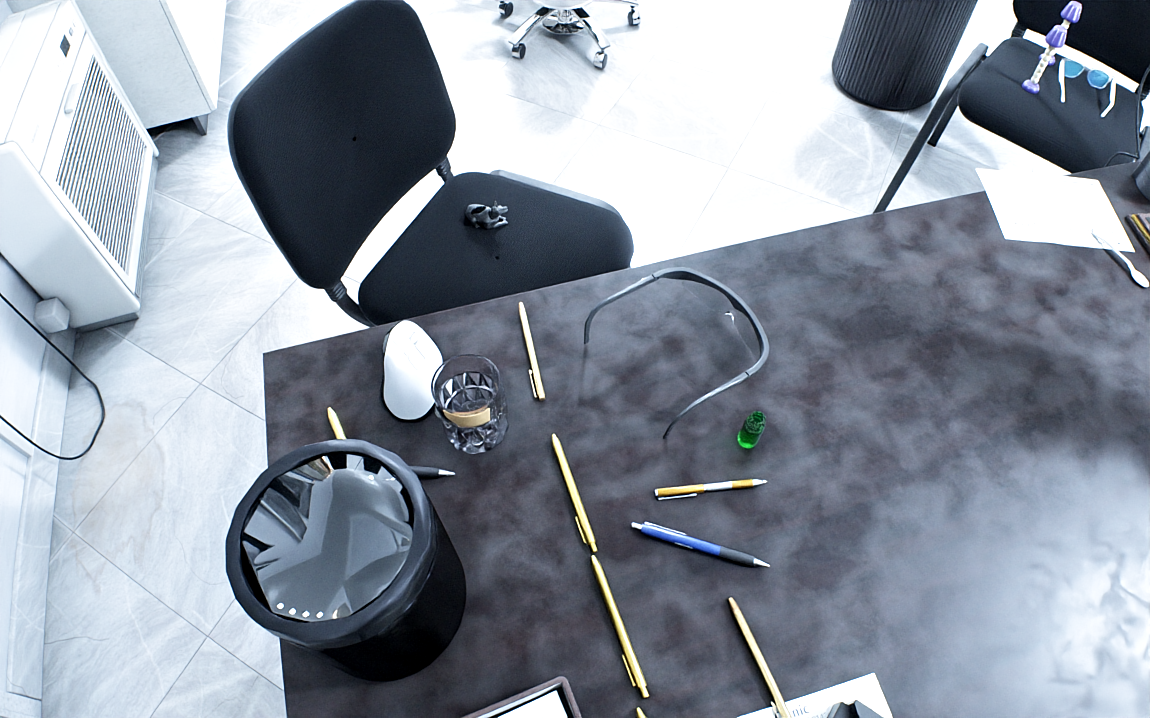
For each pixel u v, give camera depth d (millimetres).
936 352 778
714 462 705
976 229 887
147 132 2015
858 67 2149
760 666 589
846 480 692
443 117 1288
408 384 718
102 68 1751
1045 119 1471
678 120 2180
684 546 657
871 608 622
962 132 2165
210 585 1377
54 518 1451
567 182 2023
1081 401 740
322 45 1025
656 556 651
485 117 2194
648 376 762
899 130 2162
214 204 1993
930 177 2039
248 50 2451
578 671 596
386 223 1936
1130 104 1511
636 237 1900
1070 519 664
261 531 472
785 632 612
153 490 1492
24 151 1299
